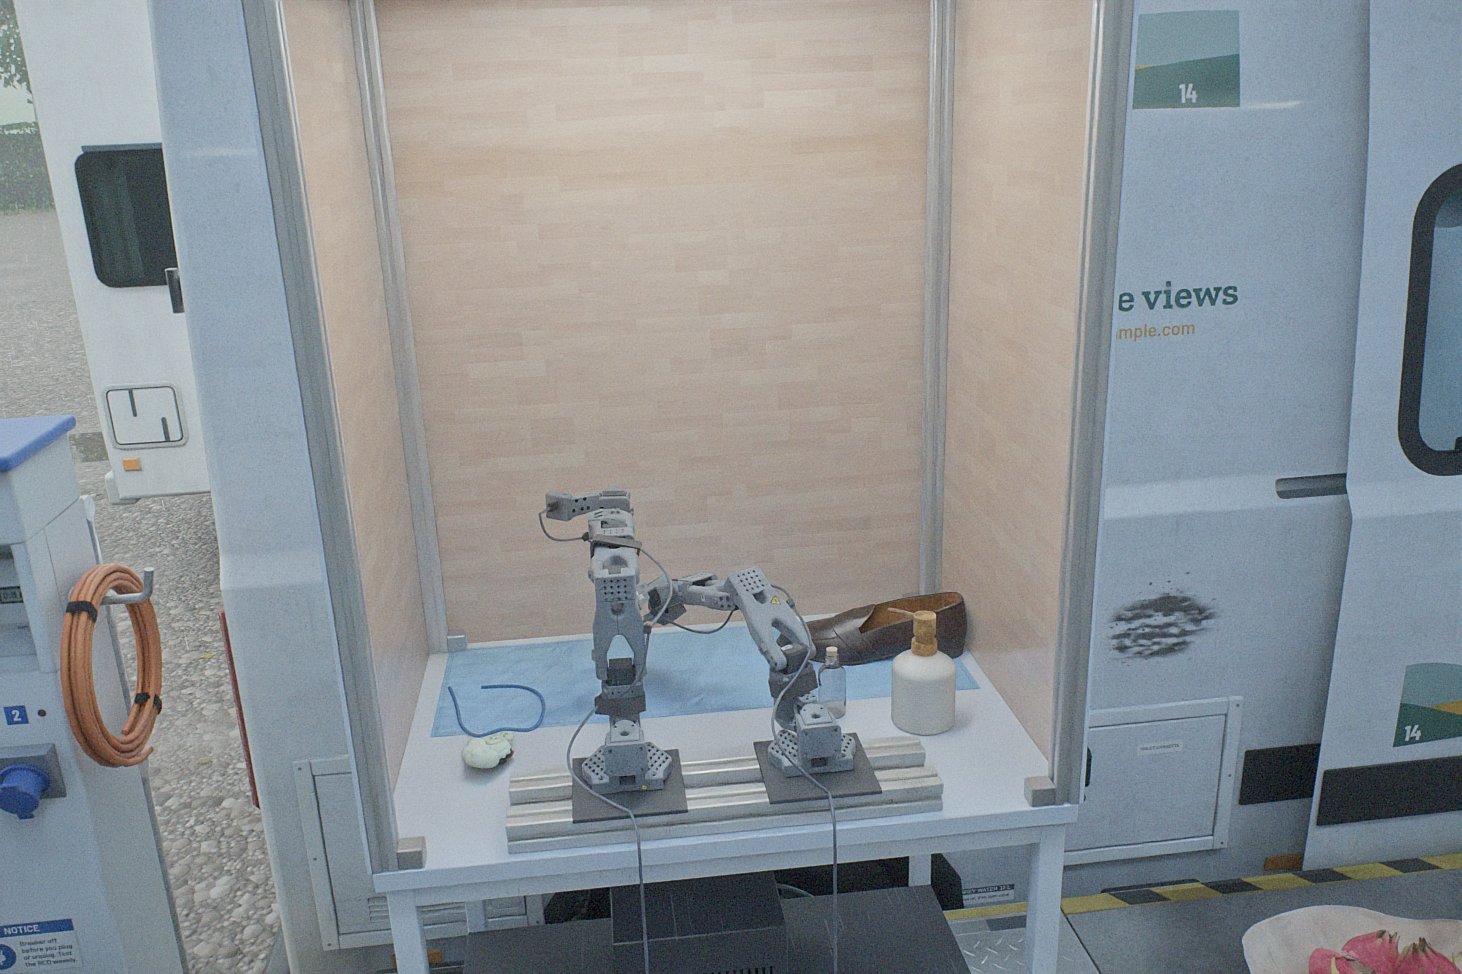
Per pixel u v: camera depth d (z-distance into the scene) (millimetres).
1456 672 2376
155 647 1908
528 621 1933
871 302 1833
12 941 1797
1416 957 1835
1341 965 1894
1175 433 2300
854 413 1885
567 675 1809
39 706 1690
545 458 1853
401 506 1735
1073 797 1432
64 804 1740
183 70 1992
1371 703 2376
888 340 1855
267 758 2239
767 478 1902
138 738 1816
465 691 1772
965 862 2502
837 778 1428
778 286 1810
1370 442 2243
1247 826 2560
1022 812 1431
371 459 1531
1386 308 2191
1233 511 2320
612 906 1623
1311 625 2419
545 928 2053
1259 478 2336
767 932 1571
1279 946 1978
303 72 1300
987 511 1701
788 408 1871
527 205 1734
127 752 1779
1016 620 1611
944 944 1974
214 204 2023
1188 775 2483
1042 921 1496
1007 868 2520
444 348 1784
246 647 2168
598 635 1438
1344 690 2359
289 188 1131
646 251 1773
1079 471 1302
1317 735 2505
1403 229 2164
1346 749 2404
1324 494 2345
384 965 2415
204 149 2008
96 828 1769
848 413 1884
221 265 2042
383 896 2348
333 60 1470
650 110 1712
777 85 1721
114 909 1811
